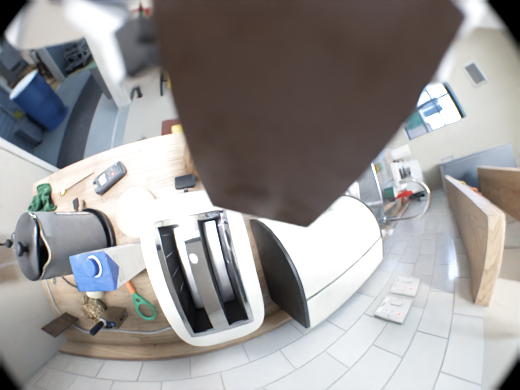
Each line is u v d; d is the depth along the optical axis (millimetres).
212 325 154
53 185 154
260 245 361
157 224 156
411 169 988
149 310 250
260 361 196
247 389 120
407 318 140
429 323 86
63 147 589
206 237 242
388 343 118
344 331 215
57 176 165
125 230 240
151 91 1127
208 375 154
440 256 216
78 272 86
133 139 1023
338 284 257
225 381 140
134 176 299
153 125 1119
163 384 101
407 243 434
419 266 261
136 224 254
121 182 281
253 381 140
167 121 1176
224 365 188
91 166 237
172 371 146
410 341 87
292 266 241
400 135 1275
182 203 173
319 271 251
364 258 305
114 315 169
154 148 329
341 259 277
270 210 85
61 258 78
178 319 139
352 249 297
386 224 529
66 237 99
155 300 265
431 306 115
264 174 58
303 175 53
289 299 266
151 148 325
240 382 139
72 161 669
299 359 180
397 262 362
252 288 187
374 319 202
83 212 177
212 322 155
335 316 282
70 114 598
